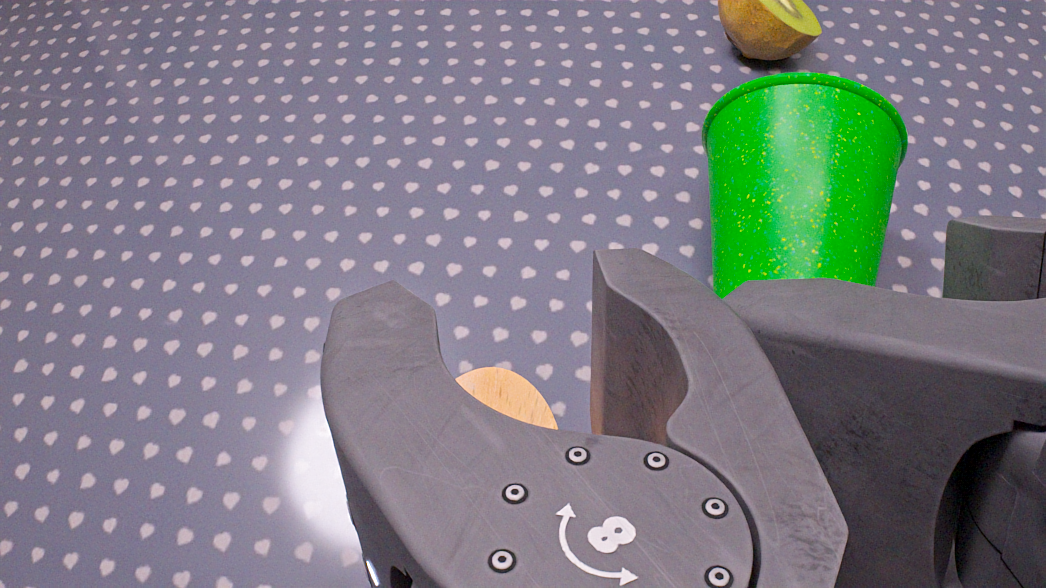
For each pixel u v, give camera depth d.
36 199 0.384
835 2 0.450
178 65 0.444
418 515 0.120
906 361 0.147
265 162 0.389
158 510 0.280
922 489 0.155
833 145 0.275
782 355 0.176
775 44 0.391
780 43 0.390
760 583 0.108
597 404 0.214
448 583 0.110
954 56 0.417
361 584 0.262
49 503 0.283
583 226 0.353
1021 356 0.136
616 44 0.431
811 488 0.122
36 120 0.424
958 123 0.384
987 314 0.152
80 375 0.317
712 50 0.425
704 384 0.143
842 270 0.263
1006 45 0.423
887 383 0.152
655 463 0.127
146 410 0.306
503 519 0.119
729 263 0.281
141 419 0.304
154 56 0.452
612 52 0.427
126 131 0.411
